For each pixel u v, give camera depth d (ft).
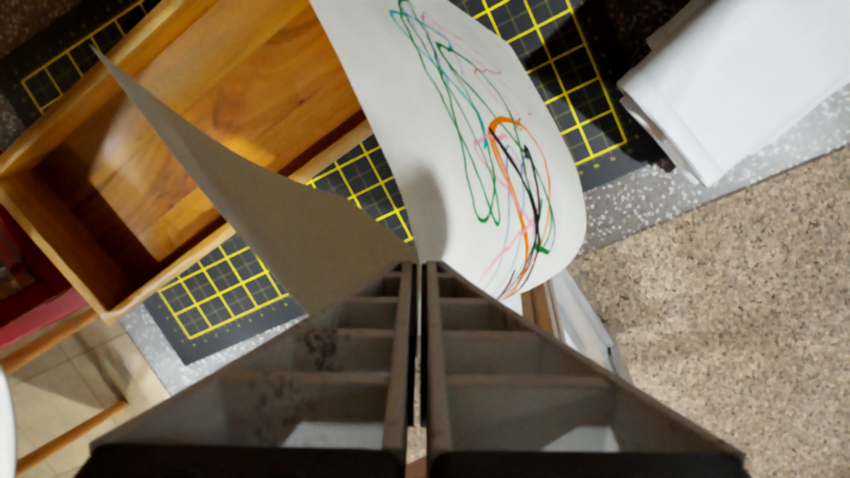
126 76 0.550
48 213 1.522
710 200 1.404
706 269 4.490
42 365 5.639
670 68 1.012
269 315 1.654
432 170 0.479
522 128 0.800
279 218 0.668
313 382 0.242
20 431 5.962
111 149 1.512
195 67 1.414
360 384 0.242
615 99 1.348
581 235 0.993
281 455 0.192
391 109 0.466
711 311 4.593
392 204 1.500
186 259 1.435
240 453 0.193
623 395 0.238
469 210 0.529
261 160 1.470
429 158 0.484
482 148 0.615
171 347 1.746
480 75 0.778
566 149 1.040
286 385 0.243
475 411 0.246
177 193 1.529
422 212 0.437
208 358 1.741
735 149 1.128
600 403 0.244
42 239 1.470
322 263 0.648
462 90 0.663
